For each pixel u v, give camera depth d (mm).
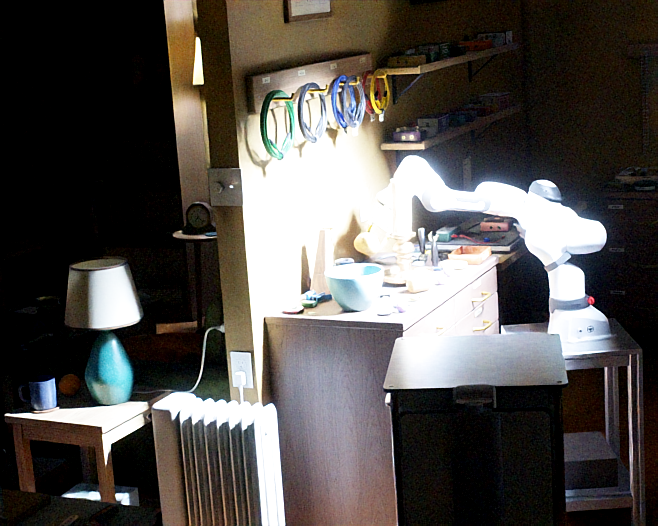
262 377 4132
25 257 8095
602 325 4271
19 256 8112
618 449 4577
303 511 4229
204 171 7475
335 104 4434
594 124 6531
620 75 6427
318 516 4210
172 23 7127
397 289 4343
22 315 5862
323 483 4175
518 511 3057
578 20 6455
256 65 4045
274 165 4170
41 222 8068
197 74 7057
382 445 4058
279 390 4169
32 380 4176
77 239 7667
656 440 5110
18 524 2503
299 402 4148
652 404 5525
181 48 7217
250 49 4007
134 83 7231
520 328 4466
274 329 4129
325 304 4206
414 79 5252
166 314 7489
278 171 4196
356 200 4762
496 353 3352
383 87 4964
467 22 5816
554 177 6673
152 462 4472
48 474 4437
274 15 4145
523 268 6693
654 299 6165
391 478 4070
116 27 7530
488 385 3046
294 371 4132
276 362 4152
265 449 3906
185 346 4769
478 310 4583
